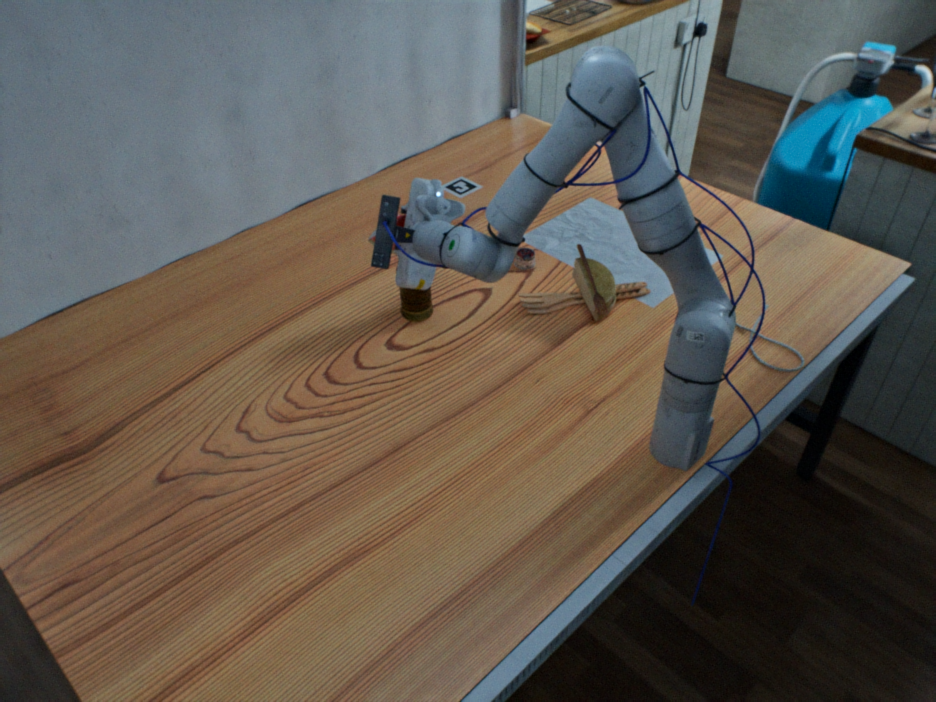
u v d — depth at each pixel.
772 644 1.961
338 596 1.209
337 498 1.356
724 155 3.978
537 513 1.324
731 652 1.946
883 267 1.856
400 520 1.318
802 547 2.177
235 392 1.565
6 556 1.277
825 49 4.253
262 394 1.560
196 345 1.680
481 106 2.453
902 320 2.241
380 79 2.122
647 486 1.364
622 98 1.018
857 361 2.035
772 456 2.433
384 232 1.318
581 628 2.002
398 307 1.771
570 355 1.634
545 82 2.722
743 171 3.845
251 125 1.901
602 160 2.298
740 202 2.099
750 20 4.479
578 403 1.524
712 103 4.467
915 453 2.415
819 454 2.278
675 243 1.135
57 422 1.510
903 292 1.809
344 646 1.146
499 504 1.340
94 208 1.725
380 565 1.251
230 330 1.718
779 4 4.321
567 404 1.523
